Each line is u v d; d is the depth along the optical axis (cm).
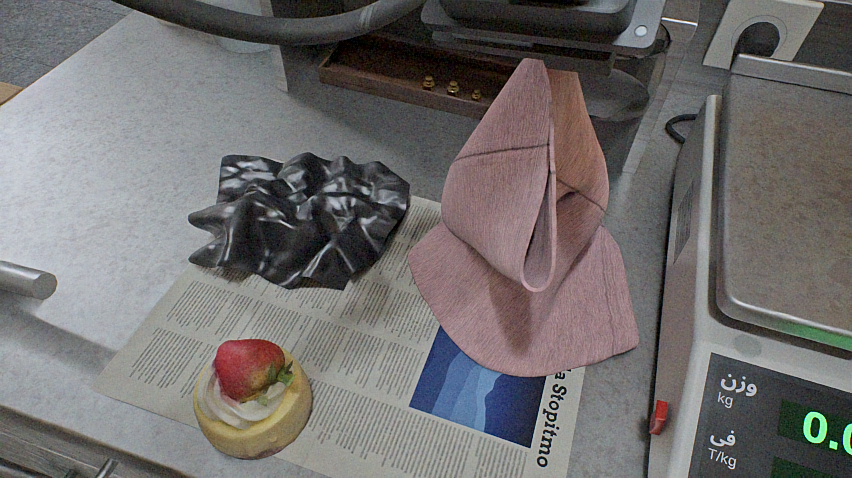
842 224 39.3
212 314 48.4
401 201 54.5
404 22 75.8
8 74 217.0
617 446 42.1
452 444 41.7
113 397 43.5
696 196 46.9
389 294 50.1
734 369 35.9
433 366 45.7
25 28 237.4
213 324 47.7
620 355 46.9
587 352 46.2
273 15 61.6
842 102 48.1
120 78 69.6
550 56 27.0
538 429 42.6
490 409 43.5
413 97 67.0
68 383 44.3
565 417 43.3
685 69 68.2
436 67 71.2
